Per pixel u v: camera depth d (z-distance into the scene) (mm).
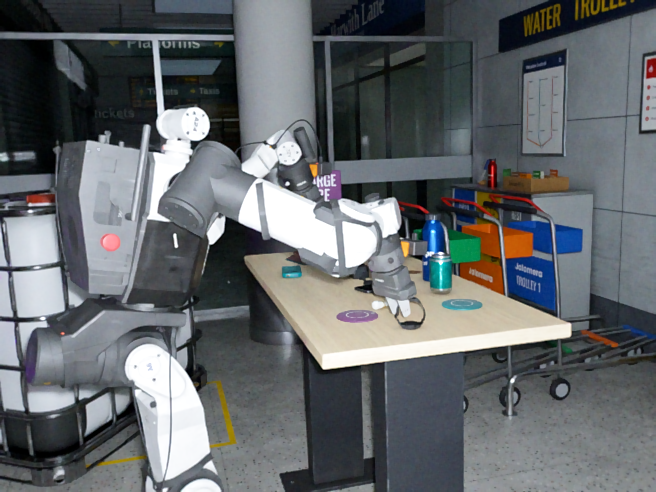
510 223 3563
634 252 3819
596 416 3053
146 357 1235
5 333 2543
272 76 4028
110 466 2747
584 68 4133
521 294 3521
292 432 3000
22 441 2621
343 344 1369
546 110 4538
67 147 1236
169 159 1188
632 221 3815
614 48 3853
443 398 1584
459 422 1607
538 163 4715
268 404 3336
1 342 2559
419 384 1560
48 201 3021
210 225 1128
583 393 3328
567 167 4383
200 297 5809
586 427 2942
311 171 1752
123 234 1169
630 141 3781
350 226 1085
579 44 4164
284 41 4007
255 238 4264
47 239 2497
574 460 2649
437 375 1569
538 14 4511
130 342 1247
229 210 1089
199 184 1063
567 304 4190
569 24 4187
